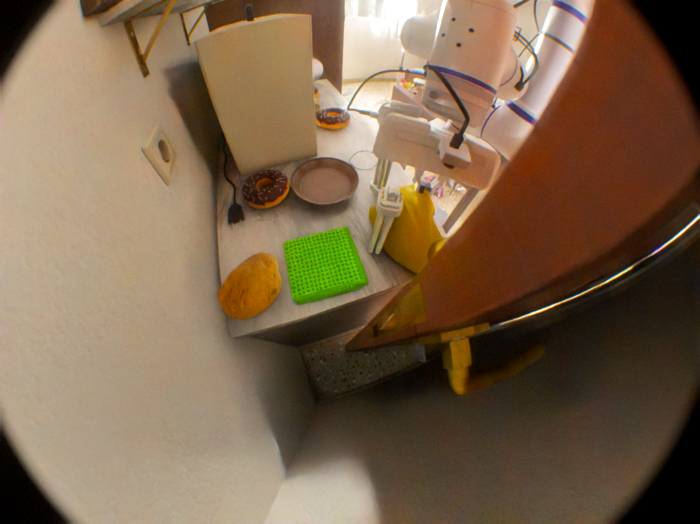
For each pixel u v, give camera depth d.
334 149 0.531
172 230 0.256
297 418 0.538
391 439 0.338
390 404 0.577
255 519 0.118
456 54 0.157
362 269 0.384
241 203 0.445
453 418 0.317
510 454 0.136
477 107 0.195
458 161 0.215
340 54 0.773
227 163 0.507
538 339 0.430
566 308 0.462
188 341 0.222
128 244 0.155
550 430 0.124
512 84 0.200
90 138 0.089
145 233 0.189
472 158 0.270
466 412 0.314
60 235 0.065
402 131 0.270
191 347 0.223
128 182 0.161
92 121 0.086
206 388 0.214
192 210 0.339
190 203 0.334
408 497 0.146
